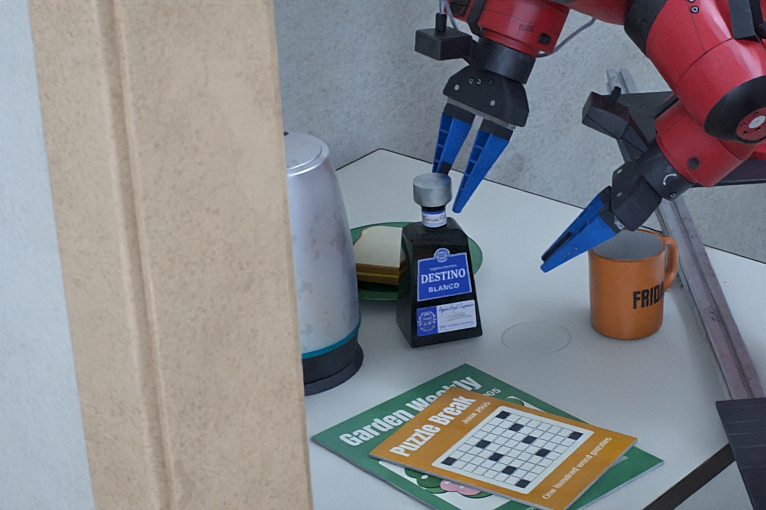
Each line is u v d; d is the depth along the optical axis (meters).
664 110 2.079
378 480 1.968
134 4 1.089
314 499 1.944
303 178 2.039
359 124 2.682
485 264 2.364
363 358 2.181
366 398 2.108
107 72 1.096
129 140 1.120
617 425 2.035
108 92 1.101
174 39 1.118
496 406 2.065
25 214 1.220
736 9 1.935
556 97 3.001
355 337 2.151
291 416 1.280
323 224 2.063
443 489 1.941
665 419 2.040
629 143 2.064
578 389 2.102
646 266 2.146
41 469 1.316
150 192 1.136
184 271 1.173
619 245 2.218
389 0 2.661
